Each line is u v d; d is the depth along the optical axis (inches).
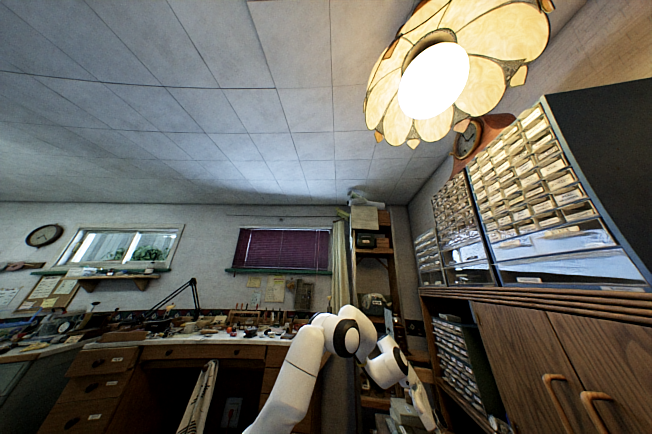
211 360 54.76
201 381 52.28
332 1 29.82
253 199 93.94
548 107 22.50
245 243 90.31
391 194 83.30
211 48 36.25
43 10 35.84
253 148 59.27
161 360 57.52
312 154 60.53
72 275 86.27
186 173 74.90
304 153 60.25
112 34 36.73
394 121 34.72
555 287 21.45
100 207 105.48
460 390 38.22
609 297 17.71
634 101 21.72
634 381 16.97
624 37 27.96
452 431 41.55
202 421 50.27
